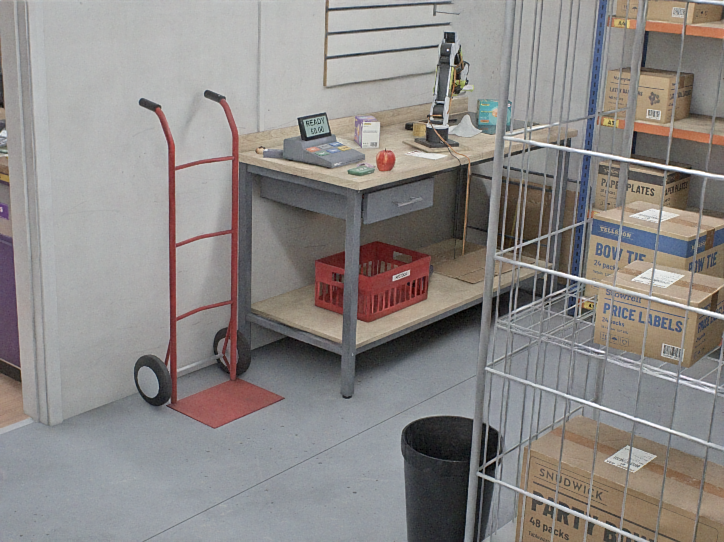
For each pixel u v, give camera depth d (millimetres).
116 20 3830
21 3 3552
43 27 3614
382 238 5305
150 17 3940
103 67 3833
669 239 2817
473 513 2954
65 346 3982
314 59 4650
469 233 5893
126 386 4254
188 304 4409
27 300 3886
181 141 4185
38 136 3680
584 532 2807
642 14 3055
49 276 3841
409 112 5206
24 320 3950
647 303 2555
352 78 4837
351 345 4252
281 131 4563
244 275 4546
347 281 4177
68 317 3963
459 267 5239
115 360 4180
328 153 4257
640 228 2868
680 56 2315
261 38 4361
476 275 5134
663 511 2643
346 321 4225
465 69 4864
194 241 4356
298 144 4255
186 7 4056
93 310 4044
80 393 4086
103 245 4011
